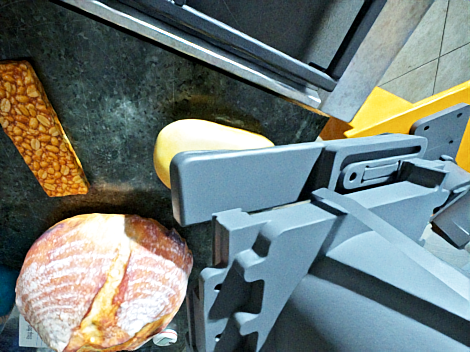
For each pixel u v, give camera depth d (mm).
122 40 198
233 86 231
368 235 75
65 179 256
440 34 1030
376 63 226
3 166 253
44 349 526
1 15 180
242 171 75
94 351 358
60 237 267
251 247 66
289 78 240
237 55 222
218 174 72
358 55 220
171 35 194
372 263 66
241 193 79
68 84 213
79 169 257
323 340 63
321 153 86
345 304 62
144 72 215
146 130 248
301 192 90
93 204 298
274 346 84
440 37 1037
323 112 252
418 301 55
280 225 62
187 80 223
